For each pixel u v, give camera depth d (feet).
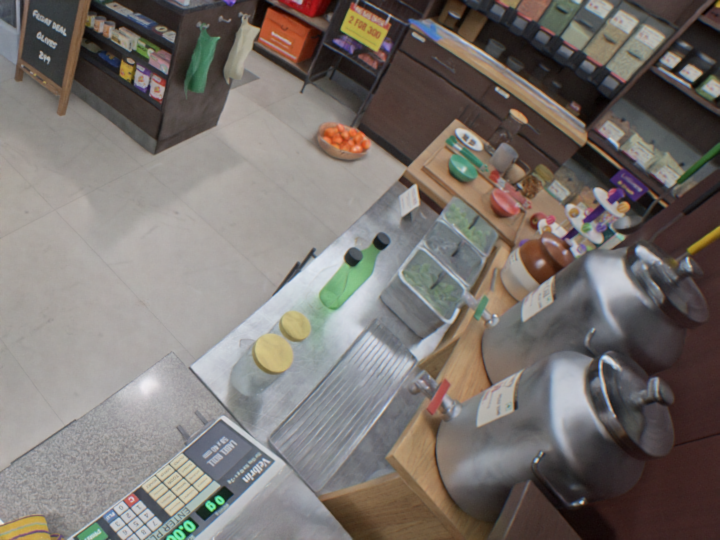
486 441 1.343
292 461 2.457
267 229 7.296
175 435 2.486
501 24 5.780
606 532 1.014
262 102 9.535
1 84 9.520
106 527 2.043
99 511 2.243
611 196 2.486
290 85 10.108
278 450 2.496
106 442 2.462
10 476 2.342
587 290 1.293
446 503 1.508
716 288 1.174
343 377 2.767
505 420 1.275
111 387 5.706
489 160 4.243
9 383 5.708
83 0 7.006
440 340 2.976
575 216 2.774
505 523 0.932
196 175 7.977
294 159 8.408
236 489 2.038
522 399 1.223
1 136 8.456
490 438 1.326
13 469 2.365
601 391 0.944
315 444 2.511
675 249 1.614
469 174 3.899
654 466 1.001
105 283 6.603
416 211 3.603
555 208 3.846
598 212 2.624
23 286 6.543
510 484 1.215
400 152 8.551
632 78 4.238
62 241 7.024
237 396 2.753
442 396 1.606
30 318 6.251
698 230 1.491
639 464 0.869
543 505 0.926
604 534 1.016
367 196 7.920
